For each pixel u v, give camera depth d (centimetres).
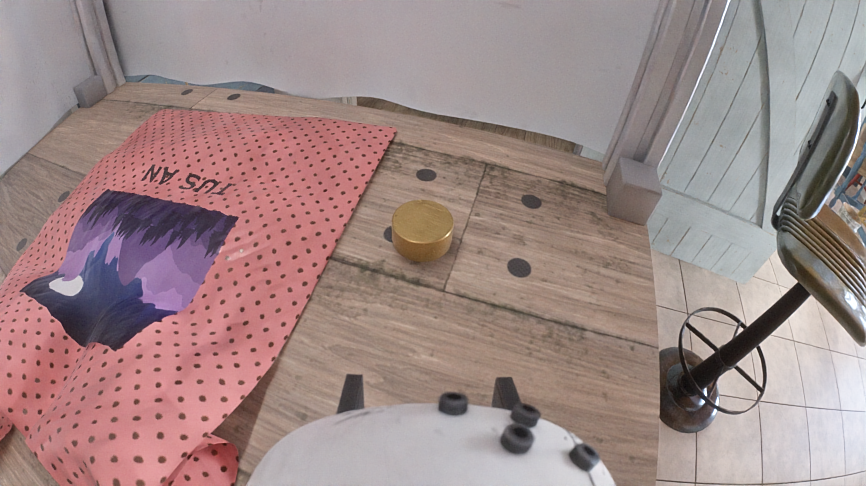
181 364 16.4
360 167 30.6
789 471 73.3
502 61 32.5
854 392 87.3
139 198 25.4
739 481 75.2
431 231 22.7
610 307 23.5
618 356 21.1
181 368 16.1
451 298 23.4
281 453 5.7
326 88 38.9
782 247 48.4
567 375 20.3
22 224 24.6
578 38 29.0
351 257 25.1
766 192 95.7
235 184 28.5
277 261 23.9
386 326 21.9
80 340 18.1
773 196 95.0
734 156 95.8
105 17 36.3
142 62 44.8
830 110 38.8
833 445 74.6
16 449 11.9
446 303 23.2
